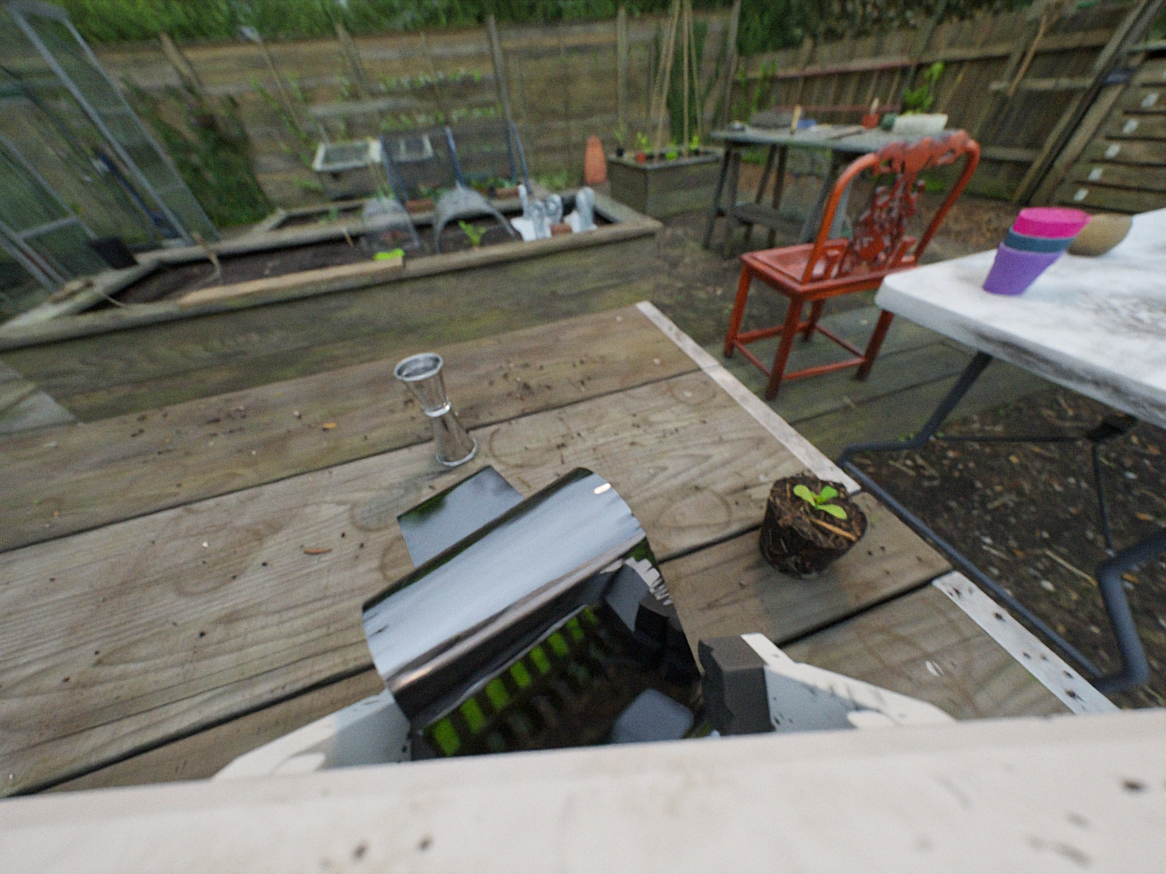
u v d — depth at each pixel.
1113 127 2.835
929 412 1.532
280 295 1.348
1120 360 0.525
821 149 5.096
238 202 5.347
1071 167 3.065
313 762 0.052
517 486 0.361
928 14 4.727
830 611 0.257
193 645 0.274
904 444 0.904
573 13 5.755
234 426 0.469
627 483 0.353
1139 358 0.525
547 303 1.700
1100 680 0.684
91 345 1.293
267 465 0.411
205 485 0.395
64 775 0.227
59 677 0.265
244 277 1.734
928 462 1.349
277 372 1.529
